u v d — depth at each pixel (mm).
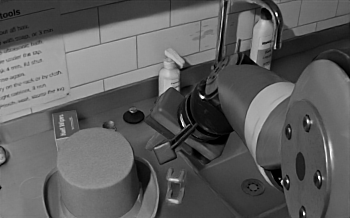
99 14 1017
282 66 1406
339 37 1583
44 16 940
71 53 1030
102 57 1085
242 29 1299
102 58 1086
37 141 1061
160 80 1137
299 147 180
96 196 792
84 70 1075
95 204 801
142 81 1190
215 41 1265
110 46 1081
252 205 1193
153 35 1135
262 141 269
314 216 163
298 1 1369
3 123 1018
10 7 885
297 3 1371
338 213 148
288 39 1437
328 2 1455
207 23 1213
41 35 960
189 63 1255
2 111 1001
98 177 802
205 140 580
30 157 1012
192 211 896
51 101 1068
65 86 1066
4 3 873
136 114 1151
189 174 987
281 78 379
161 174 984
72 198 810
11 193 913
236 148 1345
